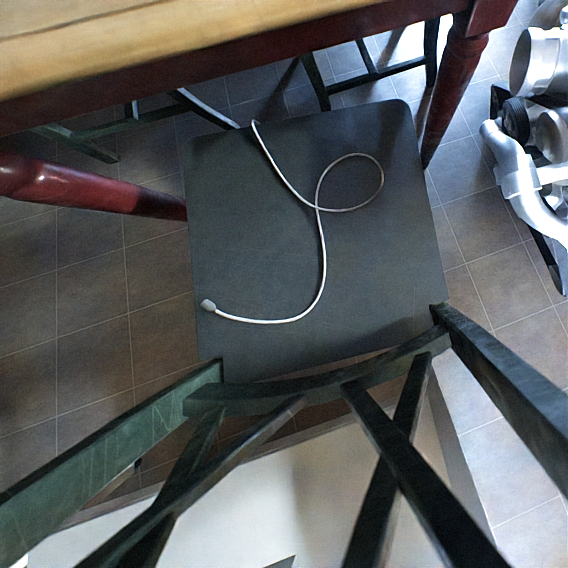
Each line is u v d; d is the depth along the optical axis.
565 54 0.387
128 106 0.772
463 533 0.124
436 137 0.648
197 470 0.212
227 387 0.331
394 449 0.185
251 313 0.382
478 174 0.931
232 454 0.224
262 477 0.515
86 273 0.833
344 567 0.129
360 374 0.313
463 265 0.846
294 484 0.512
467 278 0.835
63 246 0.855
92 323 0.794
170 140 0.961
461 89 0.456
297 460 0.523
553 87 0.424
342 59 1.063
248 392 0.318
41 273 0.832
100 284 0.824
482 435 0.723
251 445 0.238
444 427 0.448
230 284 0.392
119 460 0.235
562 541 0.664
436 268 0.401
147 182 0.916
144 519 0.175
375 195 0.427
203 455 0.234
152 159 0.940
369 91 1.022
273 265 0.400
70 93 0.240
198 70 0.262
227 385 0.335
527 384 0.174
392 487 0.162
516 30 1.108
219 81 1.031
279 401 0.304
